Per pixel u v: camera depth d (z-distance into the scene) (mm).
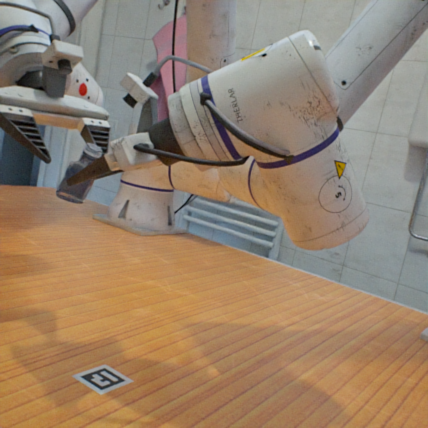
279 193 591
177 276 1101
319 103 535
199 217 2319
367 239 1894
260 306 1013
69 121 683
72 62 654
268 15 2120
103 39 2644
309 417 635
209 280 1120
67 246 1167
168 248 1336
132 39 2536
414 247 1806
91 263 1074
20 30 673
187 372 681
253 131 548
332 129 566
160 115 2342
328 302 1142
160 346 742
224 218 2126
